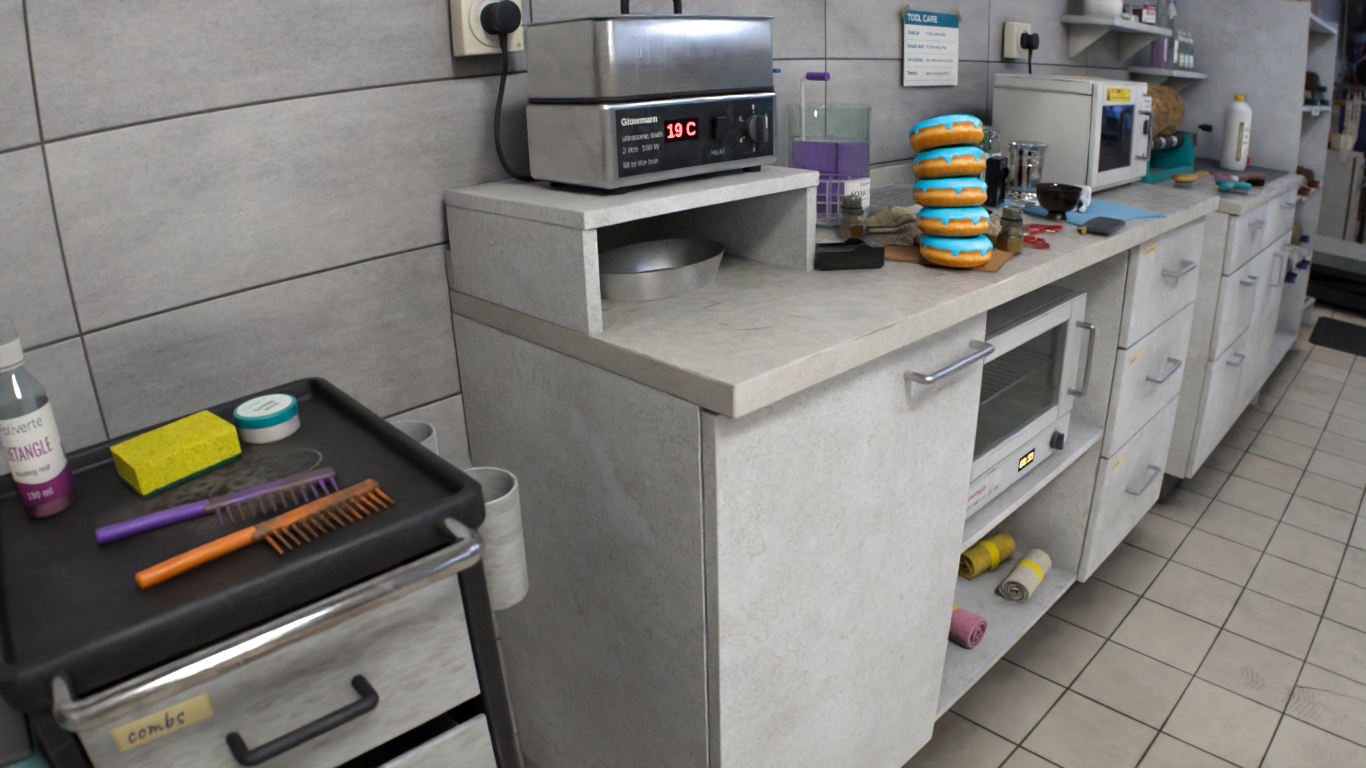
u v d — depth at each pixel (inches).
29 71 26.25
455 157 40.49
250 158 33.65
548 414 38.31
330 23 34.24
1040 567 66.70
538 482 40.87
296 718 21.98
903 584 43.77
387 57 36.56
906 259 44.00
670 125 35.78
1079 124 61.37
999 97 65.64
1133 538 81.26
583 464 37.34
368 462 27.70
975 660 59.60
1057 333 57.48
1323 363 125.01
